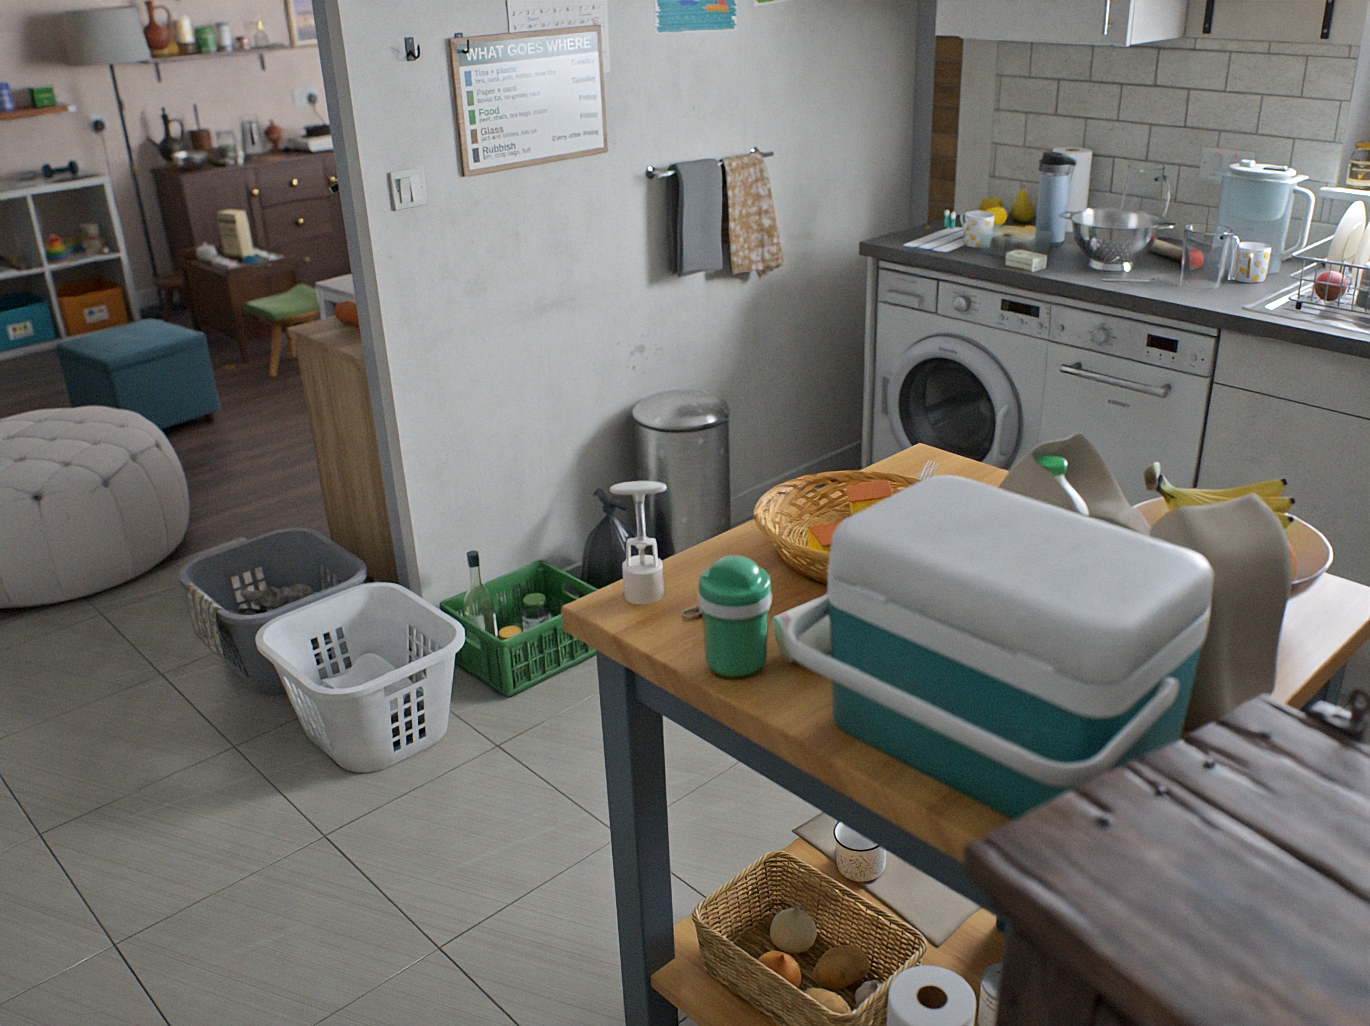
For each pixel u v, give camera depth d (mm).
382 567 3335
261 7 6502
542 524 3371
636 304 3371
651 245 3345
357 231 2793
